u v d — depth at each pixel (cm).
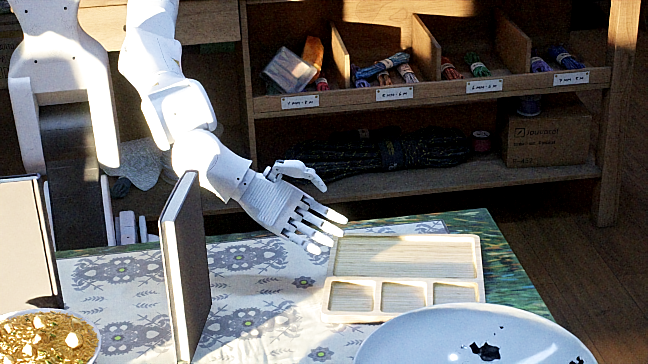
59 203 212.4
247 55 287.3
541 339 131.9
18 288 155.6
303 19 321.4
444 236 172.9
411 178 321.0
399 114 366.6
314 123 362.1
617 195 324.7
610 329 279.5
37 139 208.7
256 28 320.5
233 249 174.5
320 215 343.0
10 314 151.9
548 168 324.0
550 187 355.2
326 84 308.2
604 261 310.8
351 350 147.8
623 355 269.0
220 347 149.5
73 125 210.7
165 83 160.3
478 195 351.8
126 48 181.1
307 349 148.3
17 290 155.7
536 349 131.4
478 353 133.3
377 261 168.0
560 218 335.5
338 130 355.9
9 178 149.5
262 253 173.0
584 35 495.4
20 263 153.7
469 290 159.3
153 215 305.2
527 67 302.8
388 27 326.6
